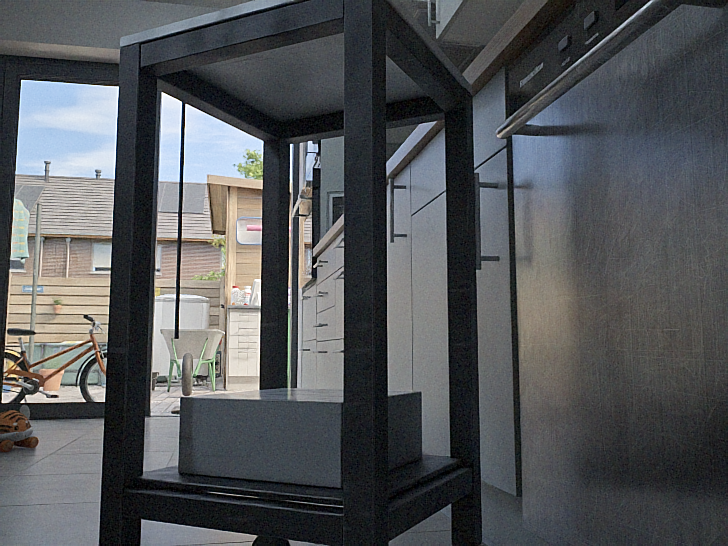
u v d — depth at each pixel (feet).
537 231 3.386
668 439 2.356
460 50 9.334
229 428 2.857
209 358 21.433
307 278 11.949
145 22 13.579
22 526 4.915
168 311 25.949
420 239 5.355
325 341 10.256
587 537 2.861
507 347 3.664
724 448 2.093
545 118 3.328
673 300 2.347
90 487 6.348
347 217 2.481
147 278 3.010
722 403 2.105
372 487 2.325
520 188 3.594
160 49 2.993
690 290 2.262
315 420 2.681
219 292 34.495
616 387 2.675
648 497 2.459
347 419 2.394
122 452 2.833
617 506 2.650
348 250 2.464
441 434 4.734
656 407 2.425
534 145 3.441
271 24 2.737
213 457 2.877
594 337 2.842
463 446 3.368
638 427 2.528
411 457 3.239
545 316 3.281
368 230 2.437
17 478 6.816
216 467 2.865
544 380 3.276
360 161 2.482
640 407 2.518
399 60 2.965
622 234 2.658
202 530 4.793
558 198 3.178
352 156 2.499
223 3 13.734
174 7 13.734
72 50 13.450
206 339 20.532
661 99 2.437
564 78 2.737
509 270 3.662
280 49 3.118
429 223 5.127
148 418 13.135
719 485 2.110
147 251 3.019
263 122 3.920
